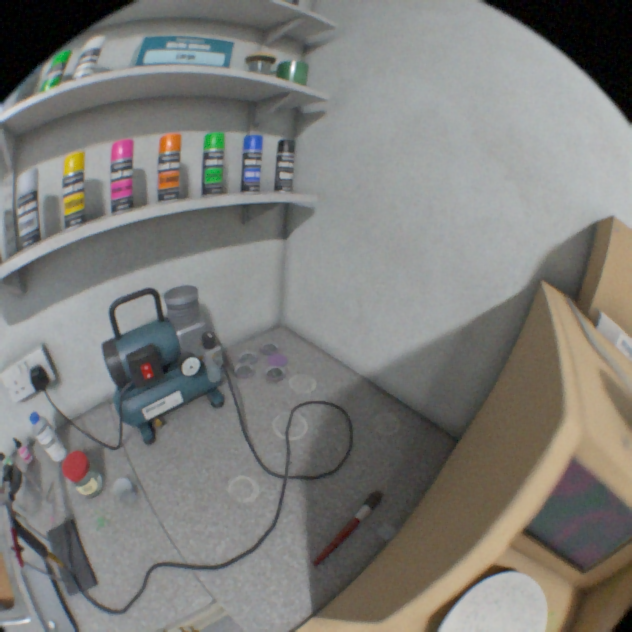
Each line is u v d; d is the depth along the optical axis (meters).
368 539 0.402
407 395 0.671
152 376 0.430
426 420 0.642
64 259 0.349
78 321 0.439
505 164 0.278
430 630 0.239
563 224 0.249
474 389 0.522
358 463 0.534
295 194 0.523
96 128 0.230
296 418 0.619
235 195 0.436
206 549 0.358
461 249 0.431
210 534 0.382
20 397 0.337
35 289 0.318
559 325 0.139
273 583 0.328
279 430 0.587
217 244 0.623
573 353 0.104
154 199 0.439
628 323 0.146
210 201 0.404
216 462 0.503
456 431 0.592
